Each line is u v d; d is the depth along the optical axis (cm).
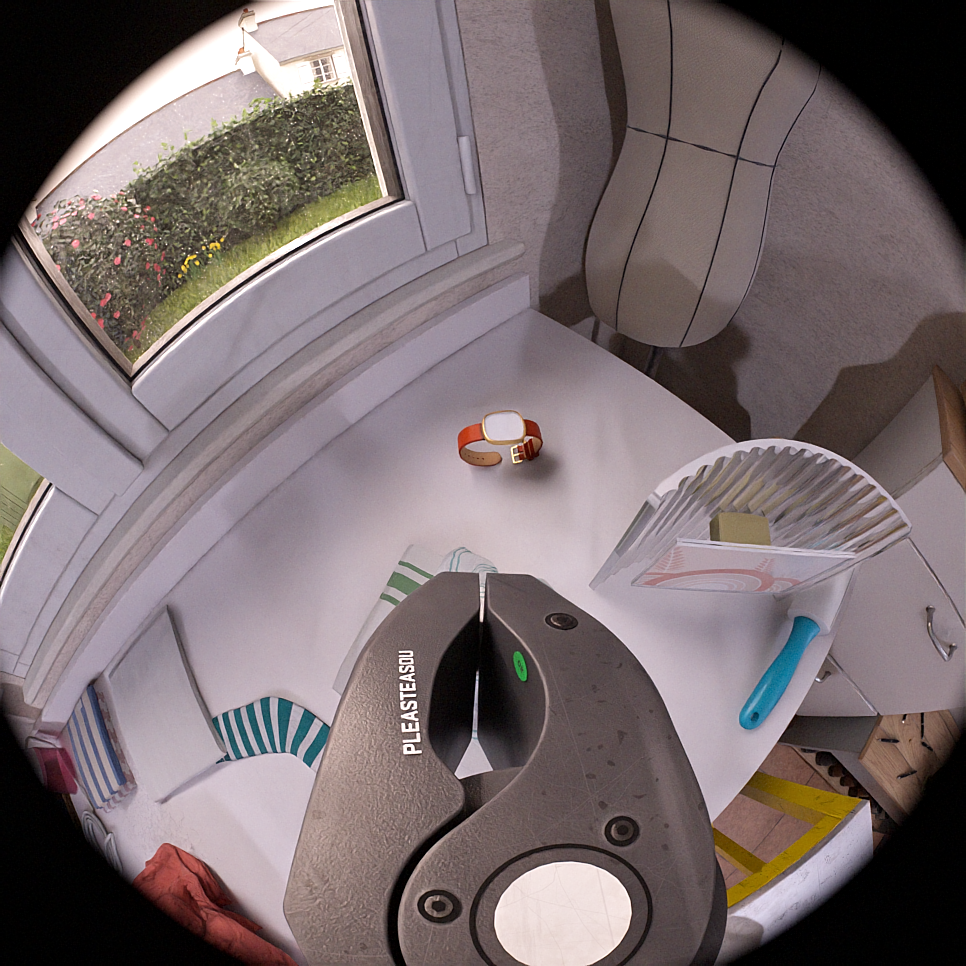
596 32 19.1
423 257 36.3
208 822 19.9
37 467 14.3
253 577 35.0
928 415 24.3
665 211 28.2
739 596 29.1
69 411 15.1
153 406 23.0
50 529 17.3
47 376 12.2
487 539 35.0
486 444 40.2
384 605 31.2
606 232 35.1
